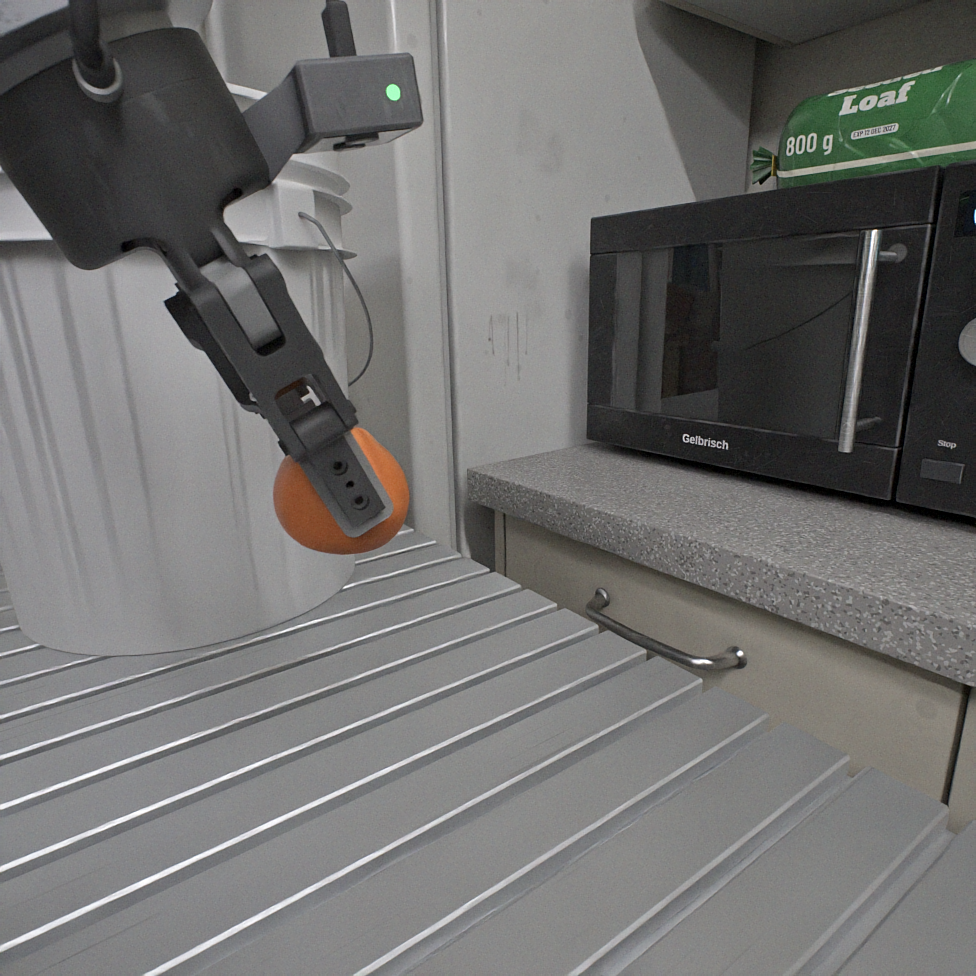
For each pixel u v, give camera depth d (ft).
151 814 1.044
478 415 2.729
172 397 1.358
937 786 1.544
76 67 0.563
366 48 2.330
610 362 2.687
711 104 3.196
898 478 1.909
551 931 0.821
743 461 2.290
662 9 2.883
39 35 0.580
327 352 1.632
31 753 1.195
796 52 3.277
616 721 1.224
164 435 1.372
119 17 0.617
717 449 2.363
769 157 2.730
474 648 1.493
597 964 0.792
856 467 1.991
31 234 1.217
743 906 0.848
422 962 0.791
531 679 1.366
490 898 0.880
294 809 1.030
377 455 0.896
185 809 1.035
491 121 2.484
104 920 0.851
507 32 2.448
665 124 3.036
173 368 1.344
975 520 1.895
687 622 2.046
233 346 0.623
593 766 1.108
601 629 2.364
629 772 1.092
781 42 3.213
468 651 1.481
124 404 1.332
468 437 2.721
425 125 2.328
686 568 1.846
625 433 2.693
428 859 0.931
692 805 1.018
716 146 3.280
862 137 2.329
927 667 1.389
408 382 2.528
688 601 2.028
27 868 0.954
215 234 0.674
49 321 1.268
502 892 0.892
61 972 0.785
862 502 2.081
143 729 1.234
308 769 1.117
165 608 1.476
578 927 0.825
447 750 1.182
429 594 1.773
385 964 0.793
